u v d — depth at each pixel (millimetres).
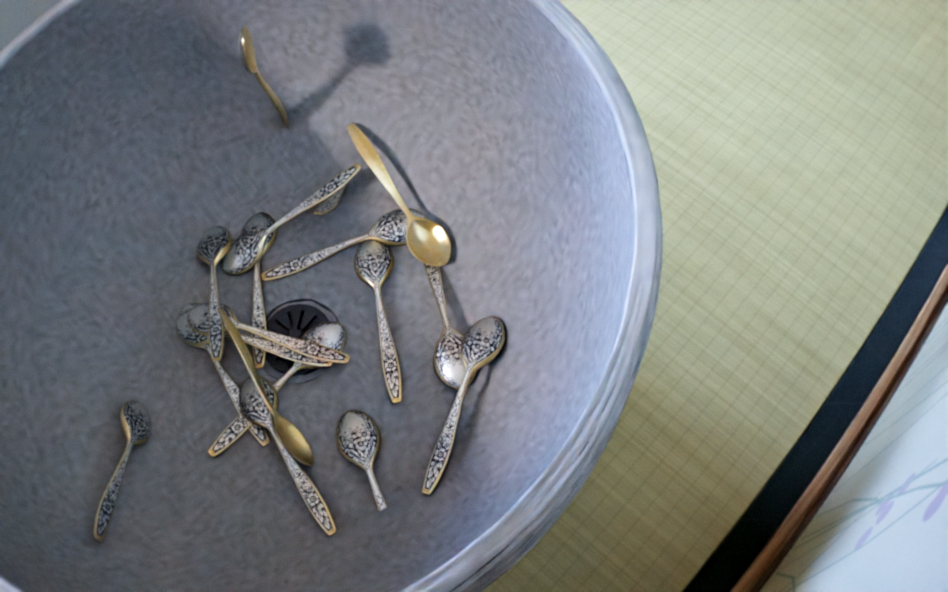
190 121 632
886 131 697
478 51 558
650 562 543
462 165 616
